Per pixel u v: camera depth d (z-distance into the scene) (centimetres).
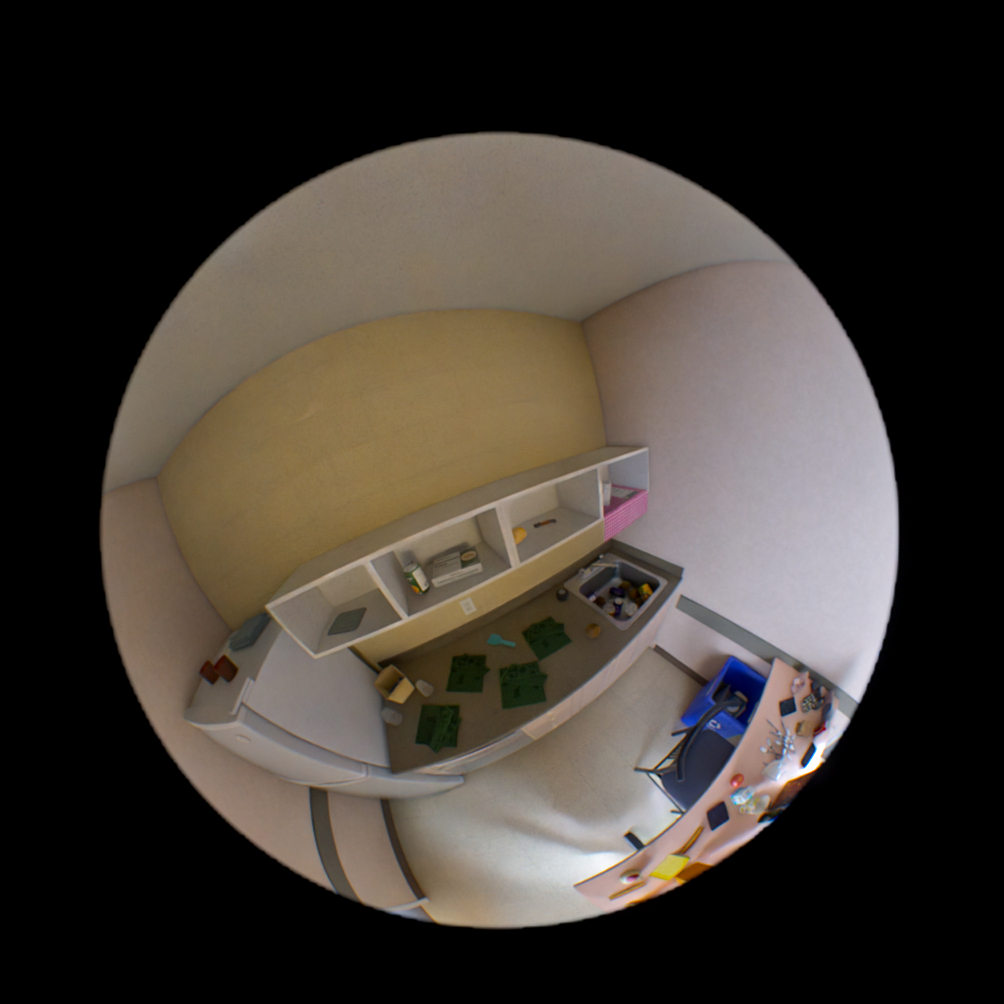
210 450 27.0
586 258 28.5
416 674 88.7
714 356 35.6
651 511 103.9
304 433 50.2
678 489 82.3
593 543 137.9
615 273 33.8
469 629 109.5
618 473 114.4
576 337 82.6
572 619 100.1
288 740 18.4
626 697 106.9
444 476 80.6
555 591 123.5
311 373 43.2
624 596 115.5
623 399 88.2
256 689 20.1
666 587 94.1
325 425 53.4
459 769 73.1
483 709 67.2
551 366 83.3
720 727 38.9
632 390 80.5
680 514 85.9
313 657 50.5
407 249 18.9
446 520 56.0
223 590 41.1
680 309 33.7
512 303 58.9
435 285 38.4
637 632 78.8
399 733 58.0
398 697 70.7
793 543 29.5
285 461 49.4
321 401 49.5
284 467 49.8
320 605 63.5
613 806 39.0
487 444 84.1
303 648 48.0
